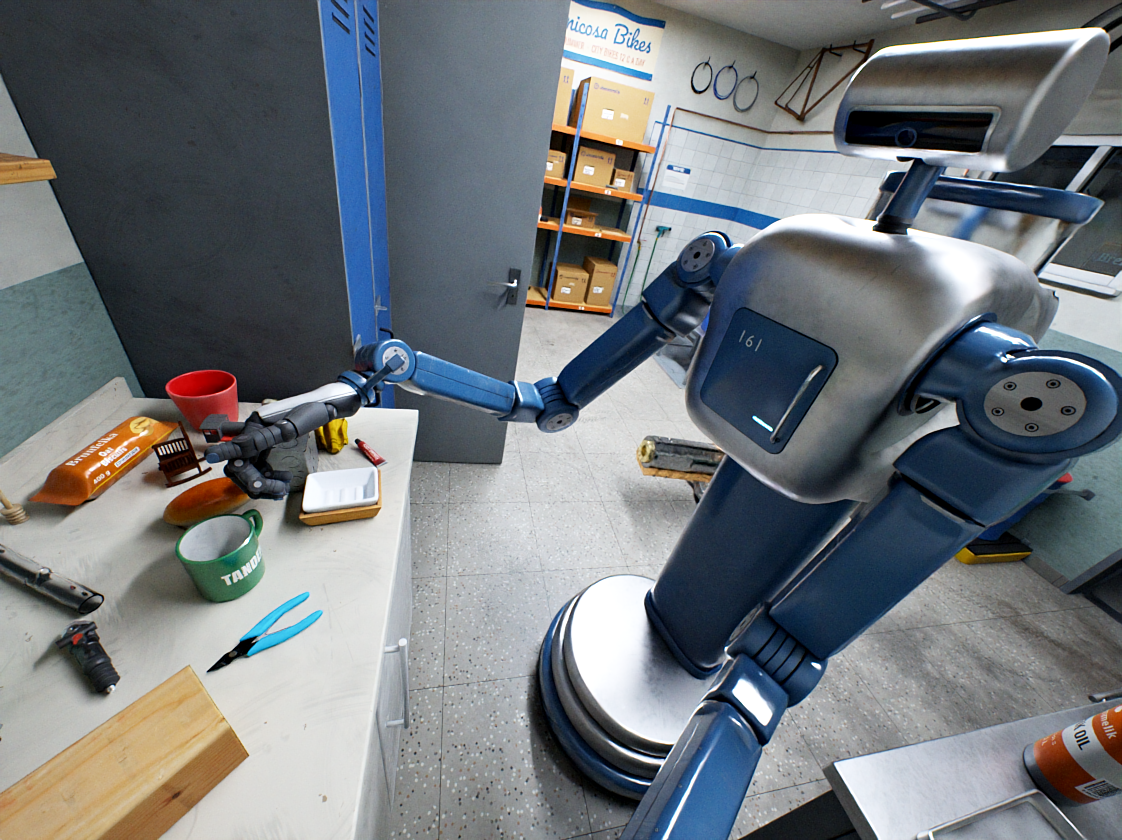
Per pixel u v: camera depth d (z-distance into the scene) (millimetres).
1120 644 1945
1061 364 395
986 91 401
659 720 1070
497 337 1789
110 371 813
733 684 556
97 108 634
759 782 1228
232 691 470
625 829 445
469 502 1958
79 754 343
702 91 4056
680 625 1192
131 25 591
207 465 738
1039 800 531
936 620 1867
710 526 1050
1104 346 2081
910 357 467
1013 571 2251
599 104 3602
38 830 307
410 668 1317
